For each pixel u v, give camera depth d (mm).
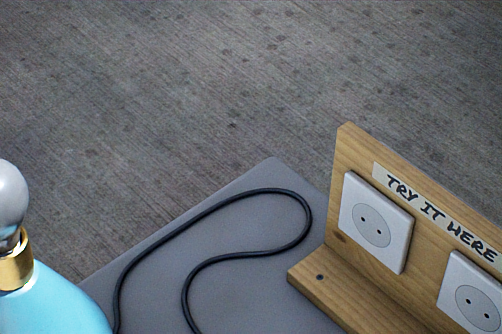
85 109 2247
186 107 2258
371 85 2324
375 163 872
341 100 2285
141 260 1023
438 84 2331
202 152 2158
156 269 1015
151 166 2125
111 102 2266
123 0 2539
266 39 2438
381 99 2290
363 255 971
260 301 990
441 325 926
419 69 2368
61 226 2002
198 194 2070
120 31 2449
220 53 2396
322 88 2313
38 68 2345
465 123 2238
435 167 2139
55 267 1928
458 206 827
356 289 980
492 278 822
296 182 1105
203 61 2374
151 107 2256
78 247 1964
